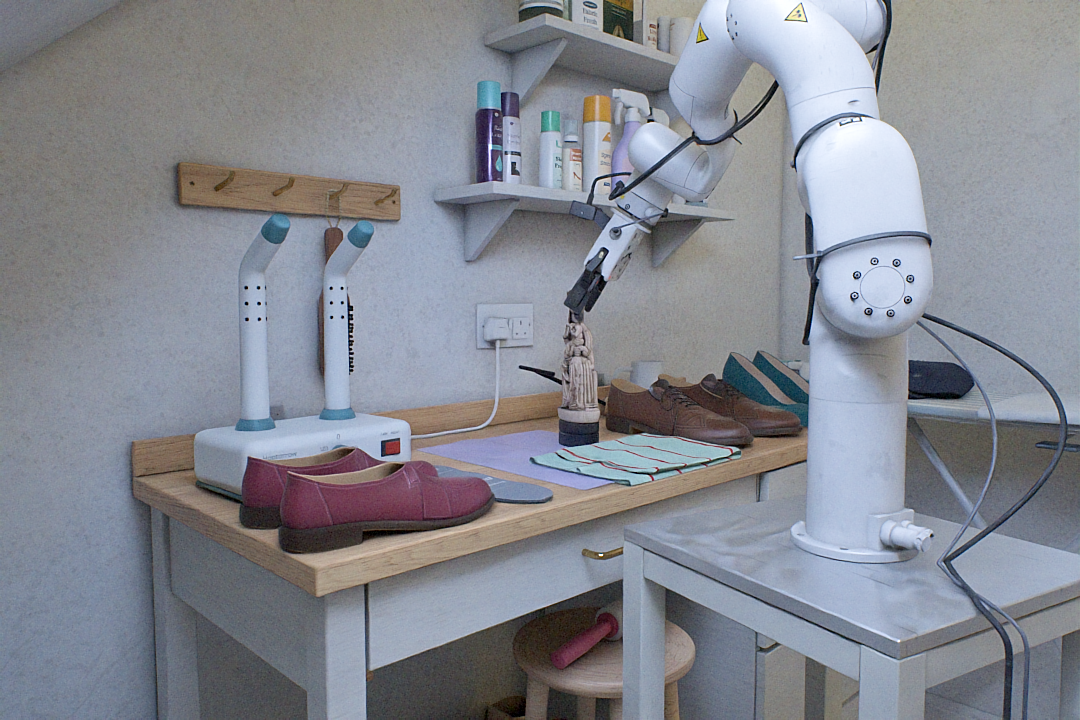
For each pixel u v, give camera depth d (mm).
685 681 1441
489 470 1163
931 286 722
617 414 1483
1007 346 1905
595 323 1792
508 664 1664
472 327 1553
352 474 870
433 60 1459
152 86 1136
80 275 1086
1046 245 1836
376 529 829
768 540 863
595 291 1363
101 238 1102
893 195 710
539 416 1645
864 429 795
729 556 810
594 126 1612
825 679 1058
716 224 2088
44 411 1066
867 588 722
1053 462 759
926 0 1996
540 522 949
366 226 1075
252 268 1021
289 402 1303
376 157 1389
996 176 1903
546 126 1500
